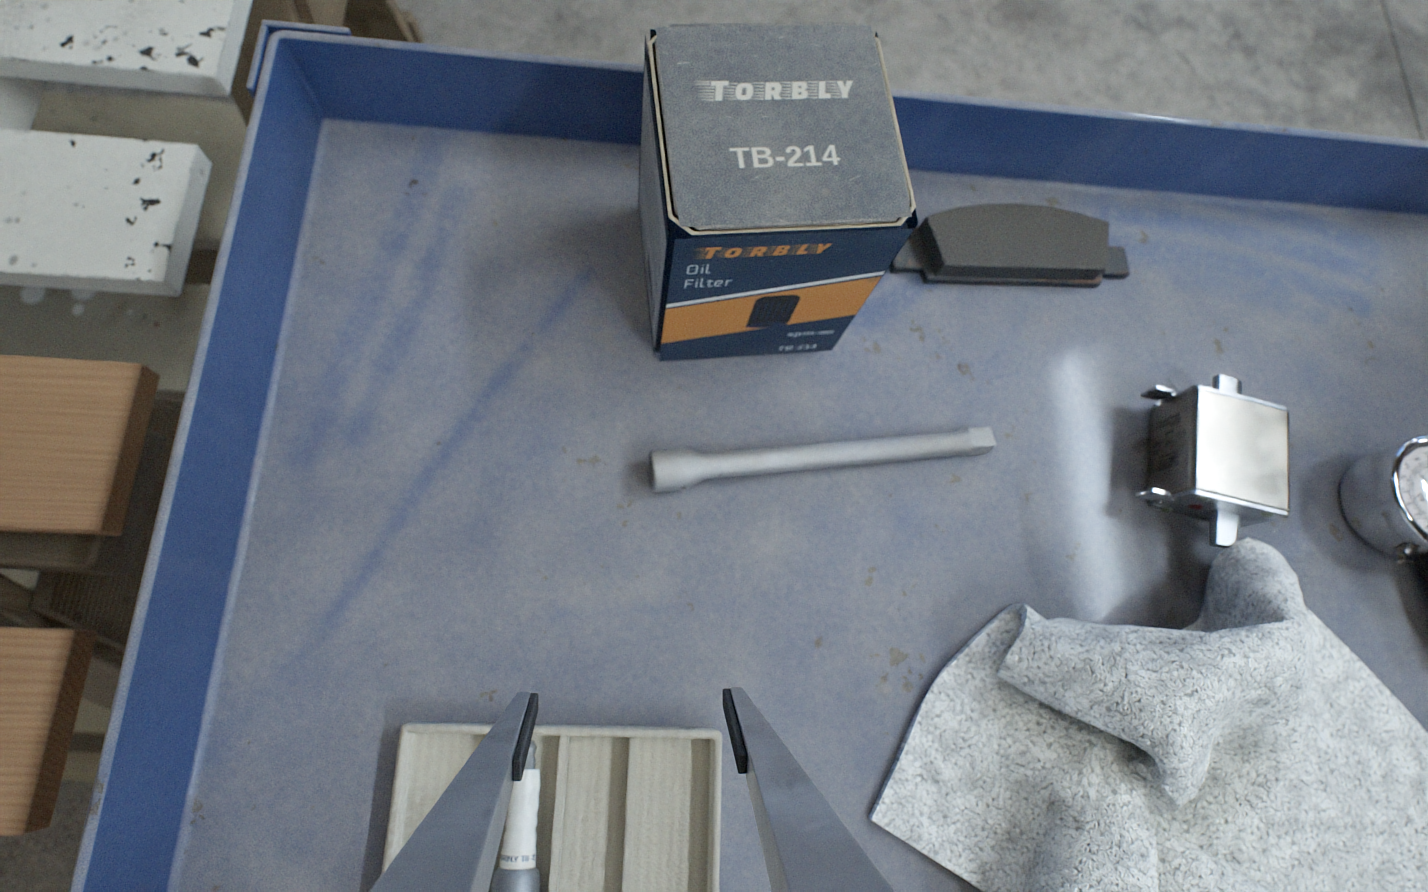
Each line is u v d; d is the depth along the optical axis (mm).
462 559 305
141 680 242
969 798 293
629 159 365
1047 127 346
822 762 296
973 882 285
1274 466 318
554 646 299
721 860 283
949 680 305
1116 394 355
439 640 295
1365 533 340
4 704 342
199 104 1291
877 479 331
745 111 251
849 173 248
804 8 1480
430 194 349
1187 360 364
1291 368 368
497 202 351
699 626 306
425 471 313
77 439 378
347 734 283
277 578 296
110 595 495
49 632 352
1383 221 399
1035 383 352
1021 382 352
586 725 288
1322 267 387
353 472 310
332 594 296
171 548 254
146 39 445
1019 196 381
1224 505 318
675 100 250
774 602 312
